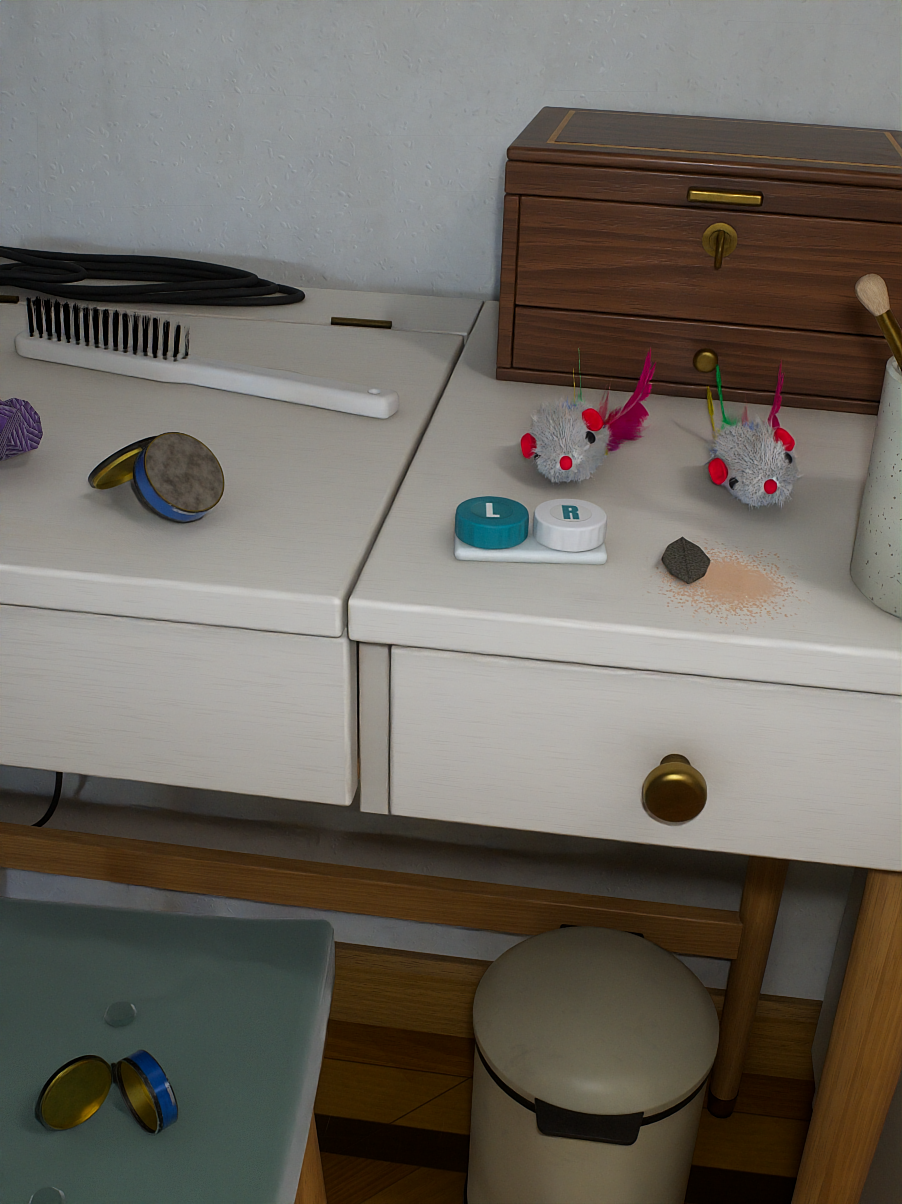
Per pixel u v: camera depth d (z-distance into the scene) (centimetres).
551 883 120.8
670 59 86.0
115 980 72.9
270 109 91.2
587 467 62.0
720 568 56.2
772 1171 116.4
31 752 59.6
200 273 92.4
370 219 94.0
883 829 54.9
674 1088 93.3
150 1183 61.4
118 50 90.7
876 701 52.1
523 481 63.8
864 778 53.9
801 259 70.4
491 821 57.7
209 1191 61.2
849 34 83.7
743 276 71.4
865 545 53.3
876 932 60.8
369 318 87.0
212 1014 71.0
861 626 52.2
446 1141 118.4
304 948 75.7
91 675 57.0
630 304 73.2
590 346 74.7
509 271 73.5
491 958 126.3
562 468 61.5
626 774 55.5
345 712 56.0
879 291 48.9
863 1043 63.8
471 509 56.6
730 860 116.6
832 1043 66.0
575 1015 95.9
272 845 123.4
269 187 93.9
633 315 73.7
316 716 56.3
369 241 94.8
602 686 53.6
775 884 107.0
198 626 55.1
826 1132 67.8
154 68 91.0
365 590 53.5
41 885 130.4
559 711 54.4
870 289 48.9
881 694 52.1
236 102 91.3
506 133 89.8
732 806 55.5
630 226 71.2
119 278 93.4
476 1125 102.7
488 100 88.9
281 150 92.5
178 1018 70.7
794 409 74.2
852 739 53.1
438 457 66.2
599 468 65.6
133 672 56.6
